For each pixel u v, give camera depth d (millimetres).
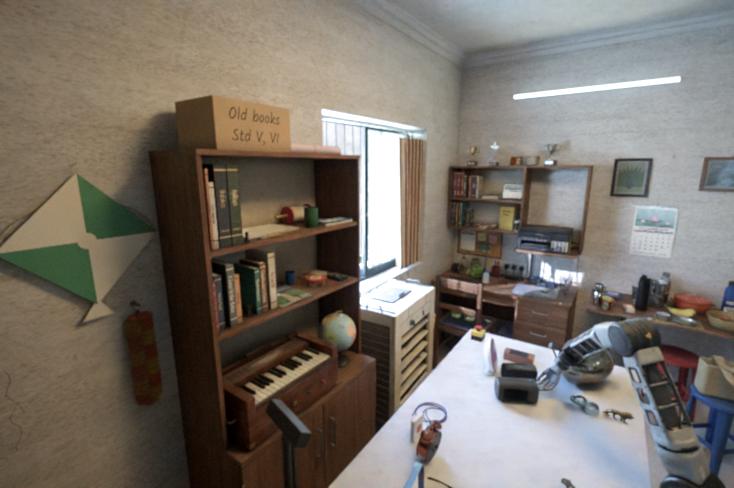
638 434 1394
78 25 1061
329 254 1970
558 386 1700
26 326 1042
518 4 2265
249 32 1526
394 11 2296
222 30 1427
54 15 1015
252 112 1271
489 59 3252
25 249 1002
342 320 1811
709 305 2532
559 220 3166
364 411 1890
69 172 1083
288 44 1703
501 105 3283
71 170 1086
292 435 643
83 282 1122
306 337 1727
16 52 962
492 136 3374
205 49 1380
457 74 3356
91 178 1130
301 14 1747
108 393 1239
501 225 3306
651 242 2809
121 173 1196
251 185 1613
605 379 1754
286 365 1540
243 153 1220
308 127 1871
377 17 2239
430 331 2411
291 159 1789
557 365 1572
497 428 1429
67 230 1074
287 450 682
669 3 2260
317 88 1892
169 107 1296
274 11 1617
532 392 1548
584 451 1312
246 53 1526
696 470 1035
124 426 1294
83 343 1162
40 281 1056
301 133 1835
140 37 1196
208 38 1384
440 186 3329
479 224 3433
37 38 992
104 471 1257
